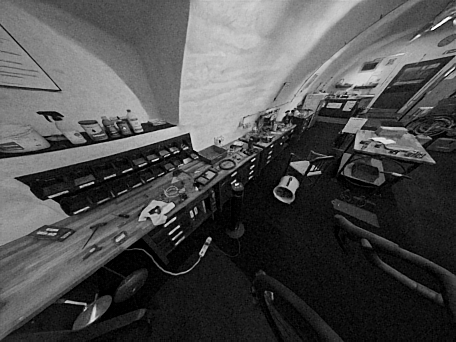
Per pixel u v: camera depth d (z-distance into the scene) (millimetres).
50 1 1060
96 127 1136
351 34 2990
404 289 1530
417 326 1360
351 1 1851
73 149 1080
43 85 1124
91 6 1062
